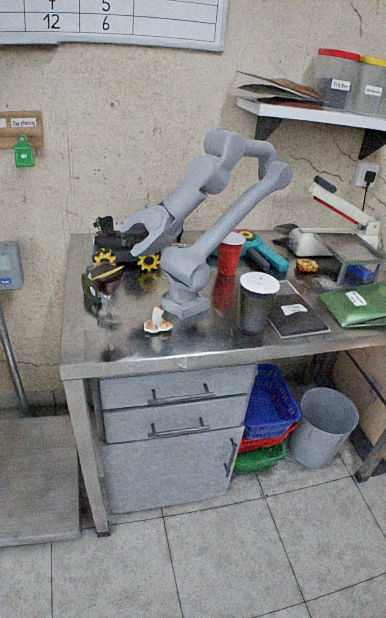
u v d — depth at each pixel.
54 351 1.512
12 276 1.164
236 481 1.460
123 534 1.244
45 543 1.180
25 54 0.912
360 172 1.327
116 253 1.049
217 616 1.050
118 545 1.210
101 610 1.031
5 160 1.059
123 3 0.889
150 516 1.310
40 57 0.927
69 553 1.165
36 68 0.940
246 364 0.927
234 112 1.142
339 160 1.319
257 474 1.492
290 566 1.195
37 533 1.136
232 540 1.262
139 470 1.093
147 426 0.977
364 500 1.417
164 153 1.168
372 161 1.351
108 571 1.134
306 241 1.197
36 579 1.079
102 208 1.224
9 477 1.284
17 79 0.943
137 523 1.283
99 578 1.111
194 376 0.907
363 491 1.451
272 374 1.522
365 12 1.033
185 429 0.966
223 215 0.916
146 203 1.251
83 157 1.115
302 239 1.195
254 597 1.105
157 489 1.184
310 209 1.412
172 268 0.882
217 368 0.910
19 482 1.275
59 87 0.984
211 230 0.902
